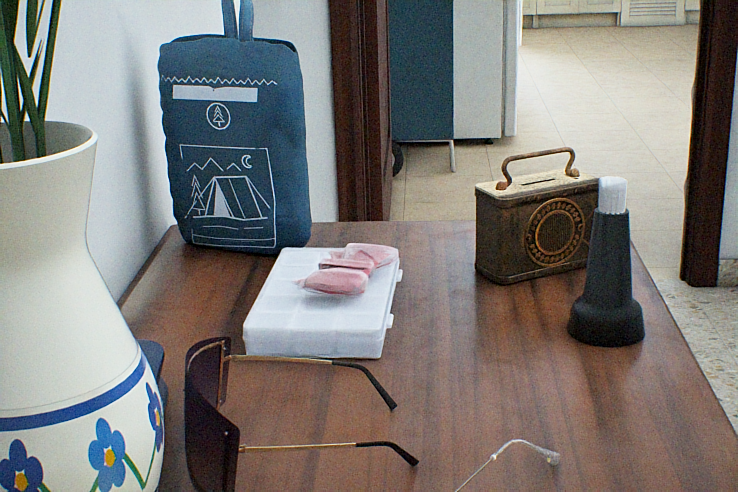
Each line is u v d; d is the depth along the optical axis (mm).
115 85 934
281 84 936
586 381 750
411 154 4378
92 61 871
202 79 962
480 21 4280
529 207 907
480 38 4304
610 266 792
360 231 1068
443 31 3867
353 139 2856
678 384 741
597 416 703
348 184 2905
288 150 965
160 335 847
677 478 631
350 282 819
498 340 817
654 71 5838
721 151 2817
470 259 984
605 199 784
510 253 913
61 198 450
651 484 626
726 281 2946
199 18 1284
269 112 946
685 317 2767
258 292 925
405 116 3984
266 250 1007
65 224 459
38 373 458
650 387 738
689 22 7365
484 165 4186
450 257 990
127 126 970
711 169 2835
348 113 2834
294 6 2758
